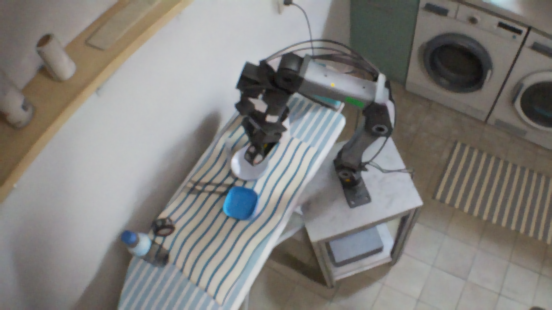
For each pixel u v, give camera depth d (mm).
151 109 986
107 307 1023
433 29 1955
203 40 1090
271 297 1676
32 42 548
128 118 908
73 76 579
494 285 1766
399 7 1939
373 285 1747
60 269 788
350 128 2283
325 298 1696
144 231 1131
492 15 1715
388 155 1244
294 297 1686
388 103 866
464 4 1736
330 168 1203
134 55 847
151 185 1100
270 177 1083
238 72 1350
